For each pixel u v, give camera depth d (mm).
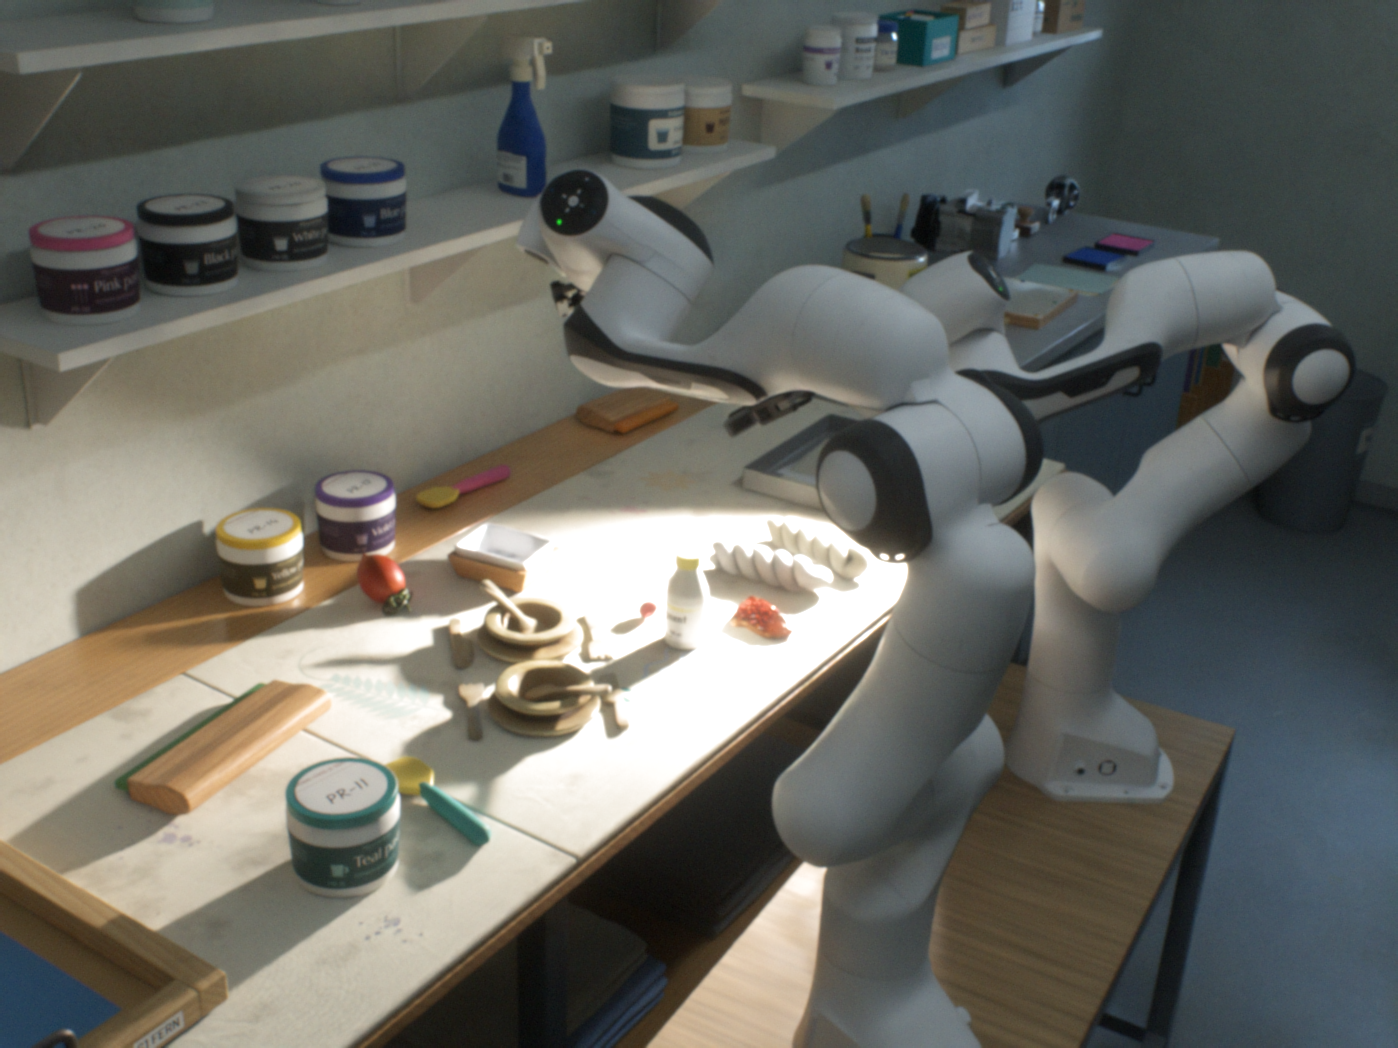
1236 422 1915
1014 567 1298
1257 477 1928
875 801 1398
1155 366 1816
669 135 2498
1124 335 1799
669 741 1812
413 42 2152
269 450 2168
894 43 3101
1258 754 3426
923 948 1535
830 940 1536
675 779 1746
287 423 2183
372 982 1431
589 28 2508
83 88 1781
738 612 2064
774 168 3104
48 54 1524
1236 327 1839
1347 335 4576
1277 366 1823
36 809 1647
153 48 1621
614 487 2460
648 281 1538
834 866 1540
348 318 2228
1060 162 4403
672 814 2605
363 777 1557
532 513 2360
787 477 2509
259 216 1885
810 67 2926
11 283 1770
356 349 2258
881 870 1512
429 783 1690
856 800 1396
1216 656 3815
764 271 3179
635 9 2595
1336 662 3812
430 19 1942
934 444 1287
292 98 2038
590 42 2519
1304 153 4478
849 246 3152
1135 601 1903
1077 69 4325
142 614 2034
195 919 1500
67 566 1936
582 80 2528
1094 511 1942
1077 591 1926
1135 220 4814
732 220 3024
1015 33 3535
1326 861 3085
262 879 1558
